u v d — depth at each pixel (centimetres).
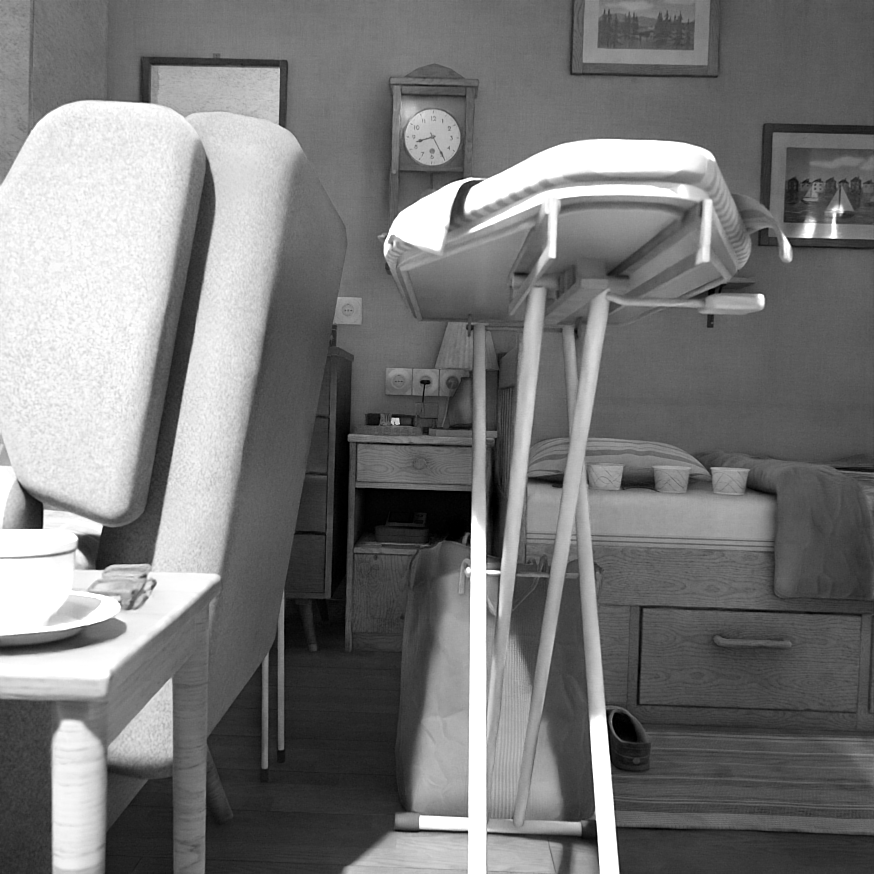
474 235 79.7
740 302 77.1
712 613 231.6
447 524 316.4
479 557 124.5
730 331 323.9
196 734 90.9
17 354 101.6
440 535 321.8
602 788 106.1
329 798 183.4
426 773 173.8
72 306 101.3
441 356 308.2
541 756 172.1
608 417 325.8
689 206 65.8
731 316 323.8
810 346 323.5
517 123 323.4
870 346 323.0
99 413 101.6
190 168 102.0
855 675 231.3
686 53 319.8
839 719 232.6
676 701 232.5
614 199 64.3
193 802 91.2
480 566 123.7
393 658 285.4
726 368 324.4
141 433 102.7
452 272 102.8
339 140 325.0
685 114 322.0
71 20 294.5
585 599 120.9
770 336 323.7
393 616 289.8
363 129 324.7
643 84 322.0
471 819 104.2
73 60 297.0
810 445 324.5
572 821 174.4
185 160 101.2
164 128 100.6
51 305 101.3
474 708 111.9
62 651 63.6
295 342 128.4
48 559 65.5
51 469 101.9
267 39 324.6
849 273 322.4
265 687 187.0
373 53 323.9
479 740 109.4
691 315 324.1
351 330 327.0
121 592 75.9
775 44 320.6
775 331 323.6
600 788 106.2
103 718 61.5
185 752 90.7
